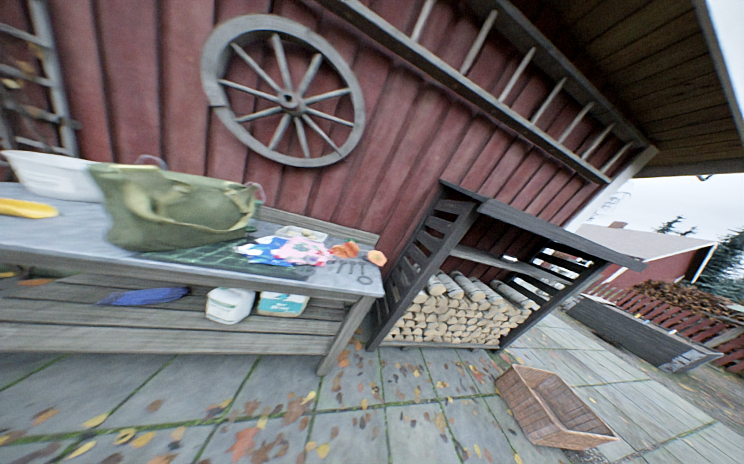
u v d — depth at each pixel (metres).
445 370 1.088
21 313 0.560
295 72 0.681
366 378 0.887
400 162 0.919
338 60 0.642
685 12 0.618
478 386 1.052
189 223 0.462
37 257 0.387
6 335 0.502
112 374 0.619
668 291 3.794
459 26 0.700
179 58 0.611
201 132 0.718
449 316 1.080
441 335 1.247
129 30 0.563
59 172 0.495
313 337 0.811
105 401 0.557
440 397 0.914
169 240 0.442
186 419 0.575
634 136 1.001
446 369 1.096
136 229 0.386
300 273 0.545
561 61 0.746
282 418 0.648
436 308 1.006
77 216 0.479
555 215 1.314
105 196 0.353
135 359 0.677
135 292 0.728
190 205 0.445
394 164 0.919
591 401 1.227
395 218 1.079
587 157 1.130
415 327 1.091
